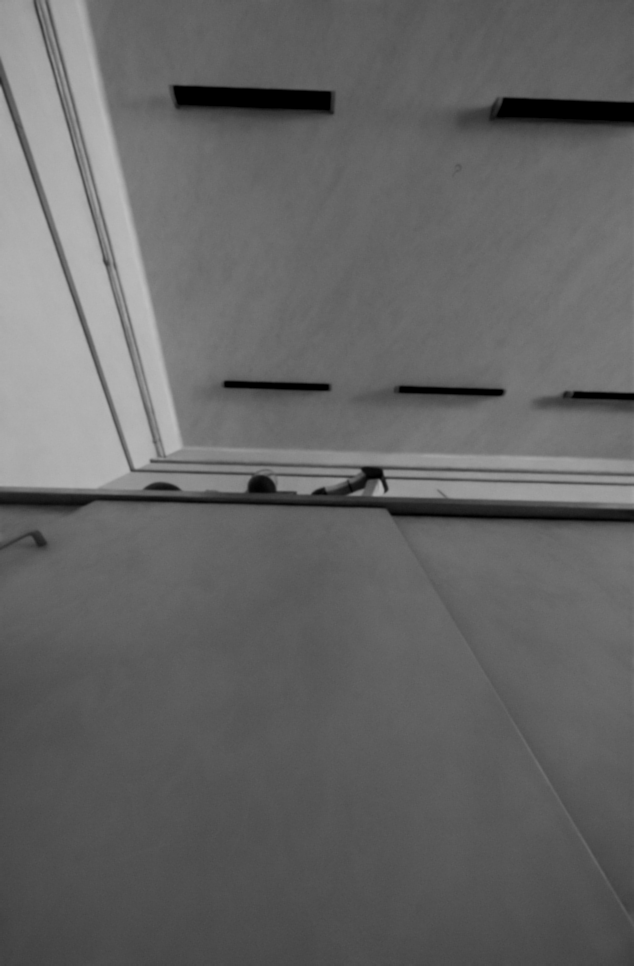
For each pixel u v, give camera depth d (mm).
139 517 423
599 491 1925
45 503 490
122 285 1842
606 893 115
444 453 2808
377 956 101
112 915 107
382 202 1895
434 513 494
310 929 106
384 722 172
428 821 133
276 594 275
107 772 147
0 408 1181
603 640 252
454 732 168
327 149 1774
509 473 2291
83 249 1576
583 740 179
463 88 1647
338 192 1872
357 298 2167
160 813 133
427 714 177
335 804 138
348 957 101
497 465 2531
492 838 129
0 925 105
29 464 1309
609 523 484
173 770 148
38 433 1348
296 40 1567
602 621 274
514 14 1519
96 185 1605
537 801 141
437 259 2044
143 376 2115
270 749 158
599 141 1748
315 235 1983
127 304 1896
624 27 1537
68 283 1480
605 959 102
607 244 1994
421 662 211
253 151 1781
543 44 1567
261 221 1948
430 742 163
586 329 2259
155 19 1536
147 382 2148
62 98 1423
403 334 2287
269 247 2018
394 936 105
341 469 2262
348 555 343
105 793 139
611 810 149
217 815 133
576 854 125
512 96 1661
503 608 286
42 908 108
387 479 2045
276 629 236
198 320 2249
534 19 1526
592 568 357
